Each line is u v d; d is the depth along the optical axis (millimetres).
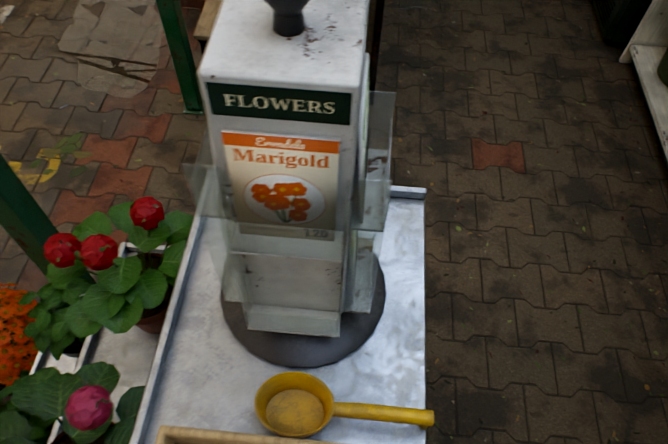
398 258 755
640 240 1863
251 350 668
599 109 2224
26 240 1116
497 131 2142
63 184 1948
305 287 599
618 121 2188
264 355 663
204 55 369
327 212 459
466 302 1716
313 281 585
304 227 479
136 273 760
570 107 2227
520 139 2120
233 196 453
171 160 2022
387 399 644
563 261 1809
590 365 1608
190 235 748
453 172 2017
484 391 1557
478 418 1513
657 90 2148
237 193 450
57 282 779
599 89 2294
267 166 421
